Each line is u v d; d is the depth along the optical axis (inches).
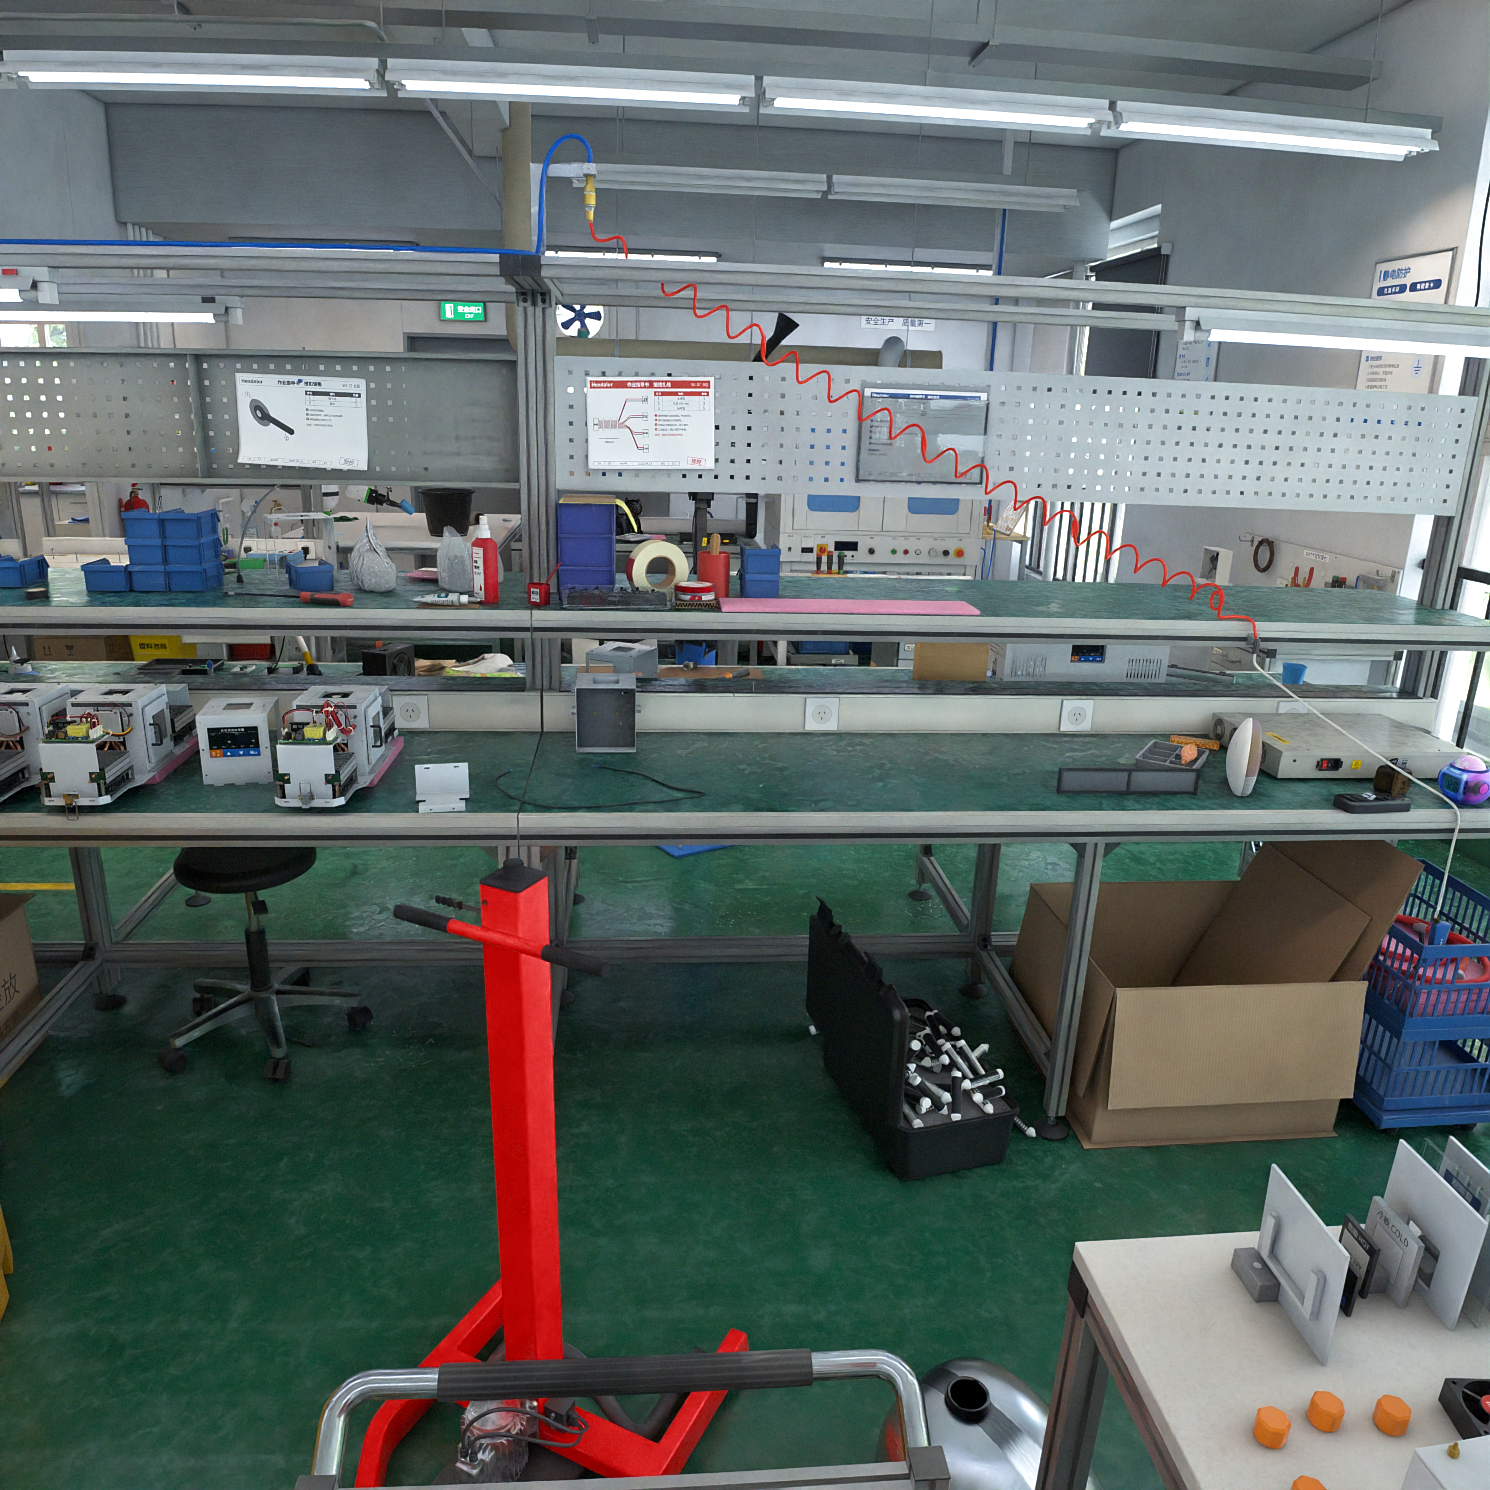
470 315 340.12
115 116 255.01
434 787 89.77
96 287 104.87
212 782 89.79
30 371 96.37
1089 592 114.62
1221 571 214.02
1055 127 154.04
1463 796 93.63
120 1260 80.86
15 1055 95.79
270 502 352.74
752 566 102.24
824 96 143.59
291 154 261.14
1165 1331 38.76
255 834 84.09
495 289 108.25
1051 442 104.35
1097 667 126.46
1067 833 90.01
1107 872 157.29
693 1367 36.48
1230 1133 99.13
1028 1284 81.95
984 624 99.58
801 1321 78.08
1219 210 228.12
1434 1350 37.92
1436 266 164.00
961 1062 98.39
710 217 273.87
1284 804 93.40
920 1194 91.38
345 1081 103.90
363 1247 83.46
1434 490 109.03
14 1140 93.34
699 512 141.00
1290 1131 99.72
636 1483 33.97
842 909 143.33
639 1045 111.62
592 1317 77.83
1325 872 104.12
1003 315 113.16
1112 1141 98.20
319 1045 109.51
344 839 84.80
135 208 261.55
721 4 185.44
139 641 203.95
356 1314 77.17
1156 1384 36.55
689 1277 81.82
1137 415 104.25
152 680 105.73
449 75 139.19
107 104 254.06
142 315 106.26
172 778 91.29
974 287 88.30
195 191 261.66
